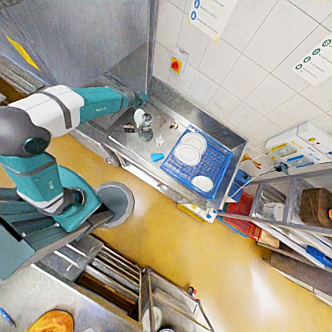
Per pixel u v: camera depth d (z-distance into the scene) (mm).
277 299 1762
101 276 953
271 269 1867
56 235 488
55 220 538
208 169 1103
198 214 1634
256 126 953
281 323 1684
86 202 583
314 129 729
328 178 987
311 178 1069
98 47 546
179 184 1013
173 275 1567
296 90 672
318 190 898
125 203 1450
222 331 1513
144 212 1703
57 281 692
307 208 896
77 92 299
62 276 727
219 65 763
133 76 1082
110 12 506
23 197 349
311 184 1120
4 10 301
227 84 824
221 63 750
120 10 535
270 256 1922
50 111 246
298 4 475
